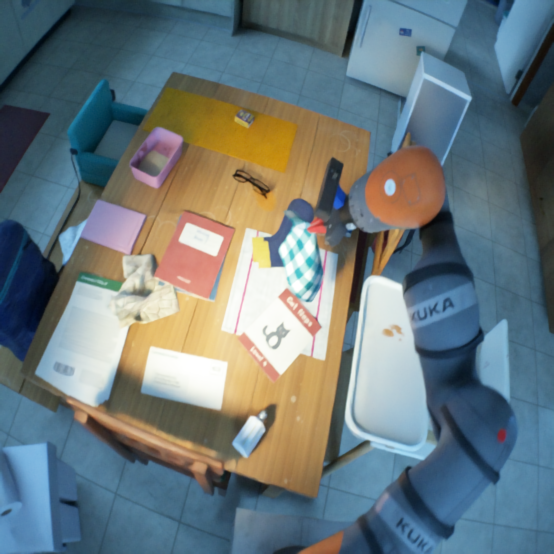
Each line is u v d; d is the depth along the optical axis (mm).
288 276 1040
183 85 1542
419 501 589
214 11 2860
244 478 1638
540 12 2736
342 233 836
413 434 1039
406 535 583
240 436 954
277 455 985
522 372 2032
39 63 2650
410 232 2032
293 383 1073
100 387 986
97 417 824
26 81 2546
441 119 2144
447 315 632
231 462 962
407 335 1170
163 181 1304
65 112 2433
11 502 1048
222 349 1088
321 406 1055
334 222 840
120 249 1166
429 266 657
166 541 1477
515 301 2241
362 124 2717
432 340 655
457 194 2558
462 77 2189
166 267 1163
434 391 701
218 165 1373
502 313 2187
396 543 583
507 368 1051
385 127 2742
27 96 2474
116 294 1107
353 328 2018
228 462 961
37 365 986
